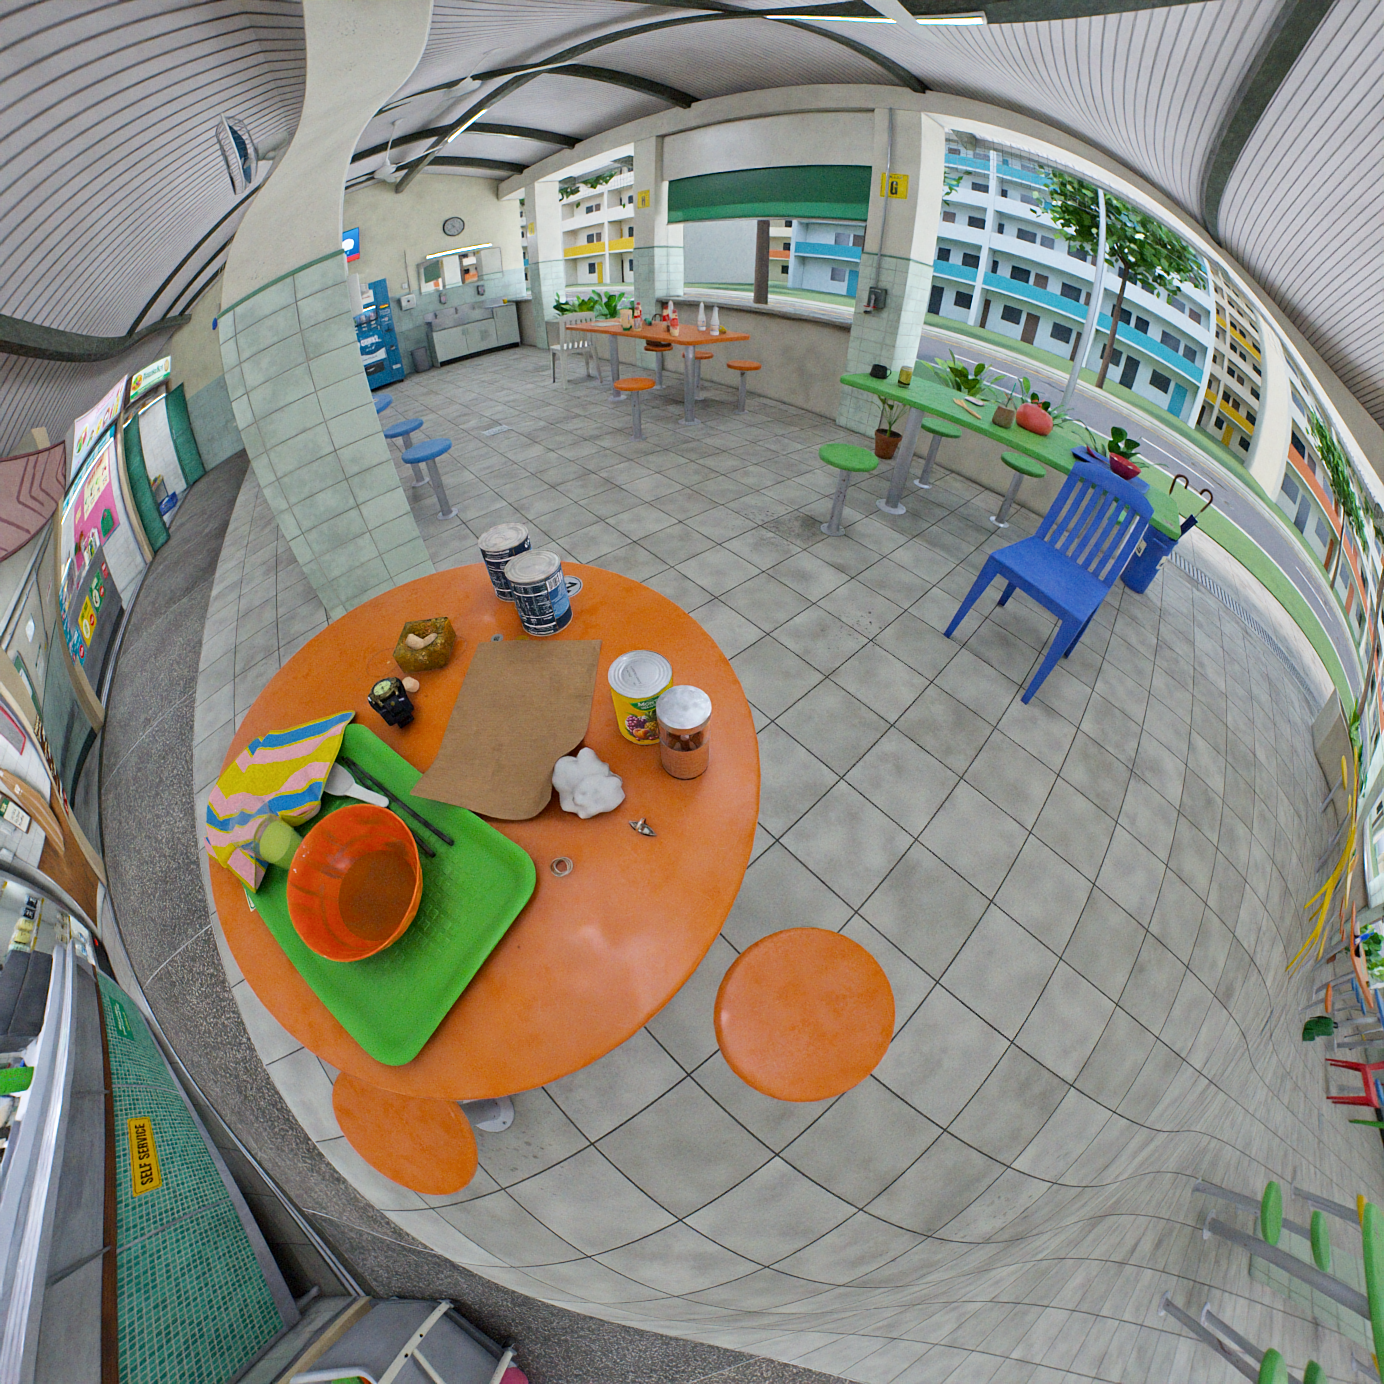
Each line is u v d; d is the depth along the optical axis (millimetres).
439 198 4157
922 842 1244
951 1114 718
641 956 417
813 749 1464
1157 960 881
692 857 493
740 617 1879
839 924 1091
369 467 1135
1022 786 1362
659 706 491
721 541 2261
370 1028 317
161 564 2424
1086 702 1616
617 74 1493
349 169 1812
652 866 484
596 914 444
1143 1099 514
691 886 470
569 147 3264
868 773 1405
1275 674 1807
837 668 1705
